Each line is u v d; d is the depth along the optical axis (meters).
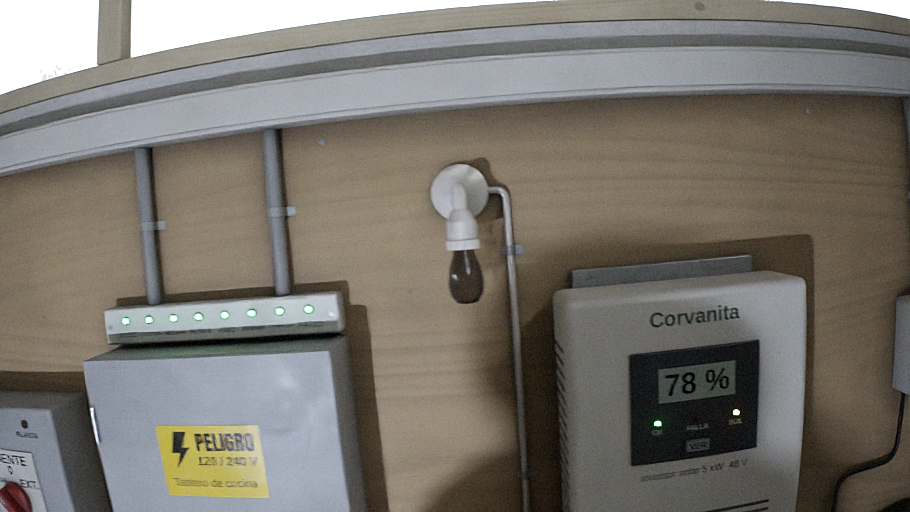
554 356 0.857
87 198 0.873
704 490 0.734
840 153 0.818
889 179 0.815
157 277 0.859
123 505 0.789
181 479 0.780
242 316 0.835
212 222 0.866
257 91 0.805
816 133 0.818
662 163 0.833
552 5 0.848
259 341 0.855
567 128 0.835
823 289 0.833
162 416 0.776
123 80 0.884
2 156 0.829
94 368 0.776
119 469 0.785
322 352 0.759
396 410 0.872
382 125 0.846
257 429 0.770
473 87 0.792
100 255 0.877
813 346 0.839
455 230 0.748
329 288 0.864
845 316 0.834
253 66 0.867
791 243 0.831
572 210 0.843
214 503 0.781
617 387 0.730
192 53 0.875
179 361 0.769
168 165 0.863
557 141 0.837
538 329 0.856
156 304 0.856
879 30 0.822
